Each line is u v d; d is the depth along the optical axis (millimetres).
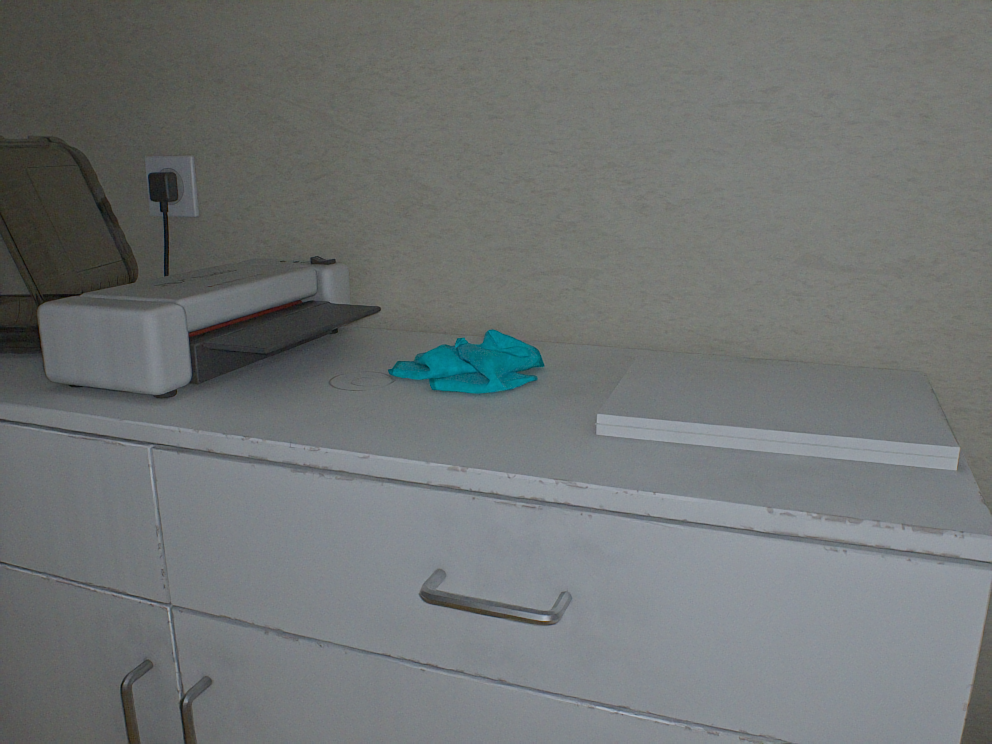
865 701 552
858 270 884
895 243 865
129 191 1198
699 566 571
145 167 1167
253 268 1013
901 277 871
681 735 608
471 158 1006
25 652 859
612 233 968
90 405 769
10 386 832
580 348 983
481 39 967
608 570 596
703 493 569
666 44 898
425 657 673
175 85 1128
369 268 1090
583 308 1002
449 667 667
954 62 806
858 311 894
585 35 925
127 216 1210
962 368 870
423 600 660
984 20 788
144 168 1179
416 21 989
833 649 552
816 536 537
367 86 1031
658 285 964
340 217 1087
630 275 973
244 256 1154
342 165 1068
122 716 827
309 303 1017
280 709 745
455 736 682
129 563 768
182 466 716
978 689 942
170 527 738
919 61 817
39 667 857
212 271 991
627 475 602
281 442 672
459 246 1039
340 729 725
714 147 906
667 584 583
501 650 645
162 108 1145
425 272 1063
